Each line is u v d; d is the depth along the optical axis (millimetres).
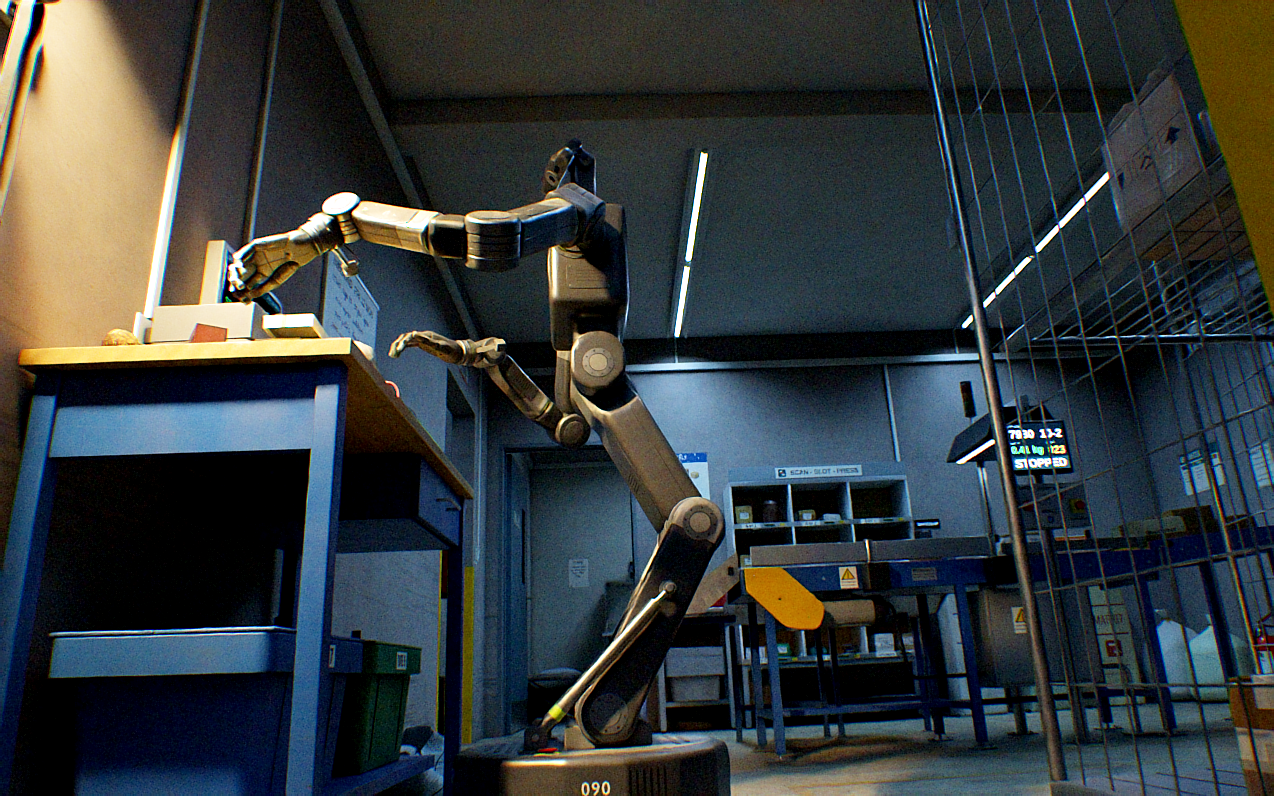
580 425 2188
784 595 3668
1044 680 1273
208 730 1293
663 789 1406
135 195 1733
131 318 1707
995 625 3686
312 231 1493
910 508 5966
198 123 2016
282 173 2542
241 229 2244
